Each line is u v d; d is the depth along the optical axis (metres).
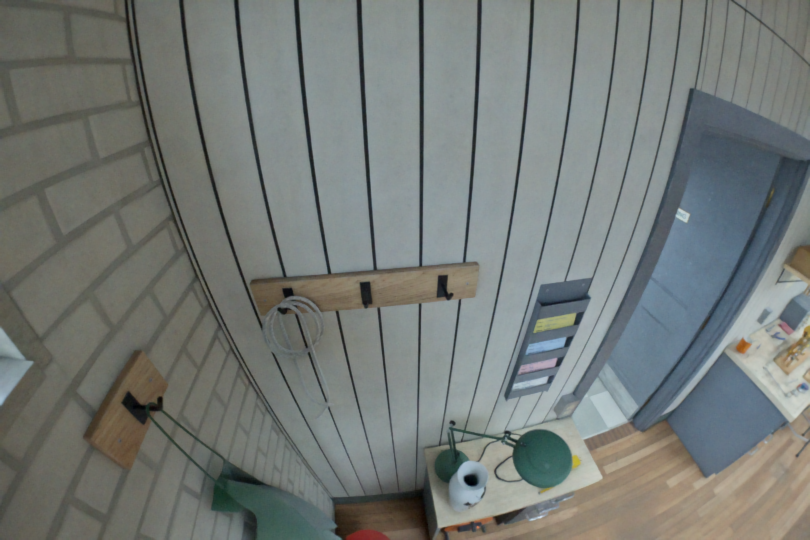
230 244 0.547
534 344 0.822
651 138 0.538
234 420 0.633
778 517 0.779
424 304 0.690
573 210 0.610
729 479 1.164
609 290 0.769
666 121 0.519
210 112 0.417
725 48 0.423
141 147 0.396
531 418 1.120
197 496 0.411
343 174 0.511
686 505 1.142
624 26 0.410
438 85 0.452
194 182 0.472
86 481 0.202
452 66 0.438
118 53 0.303
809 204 0.776
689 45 0.426
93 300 0.290
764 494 0.958
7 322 0.156
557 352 0.835
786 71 0.443
